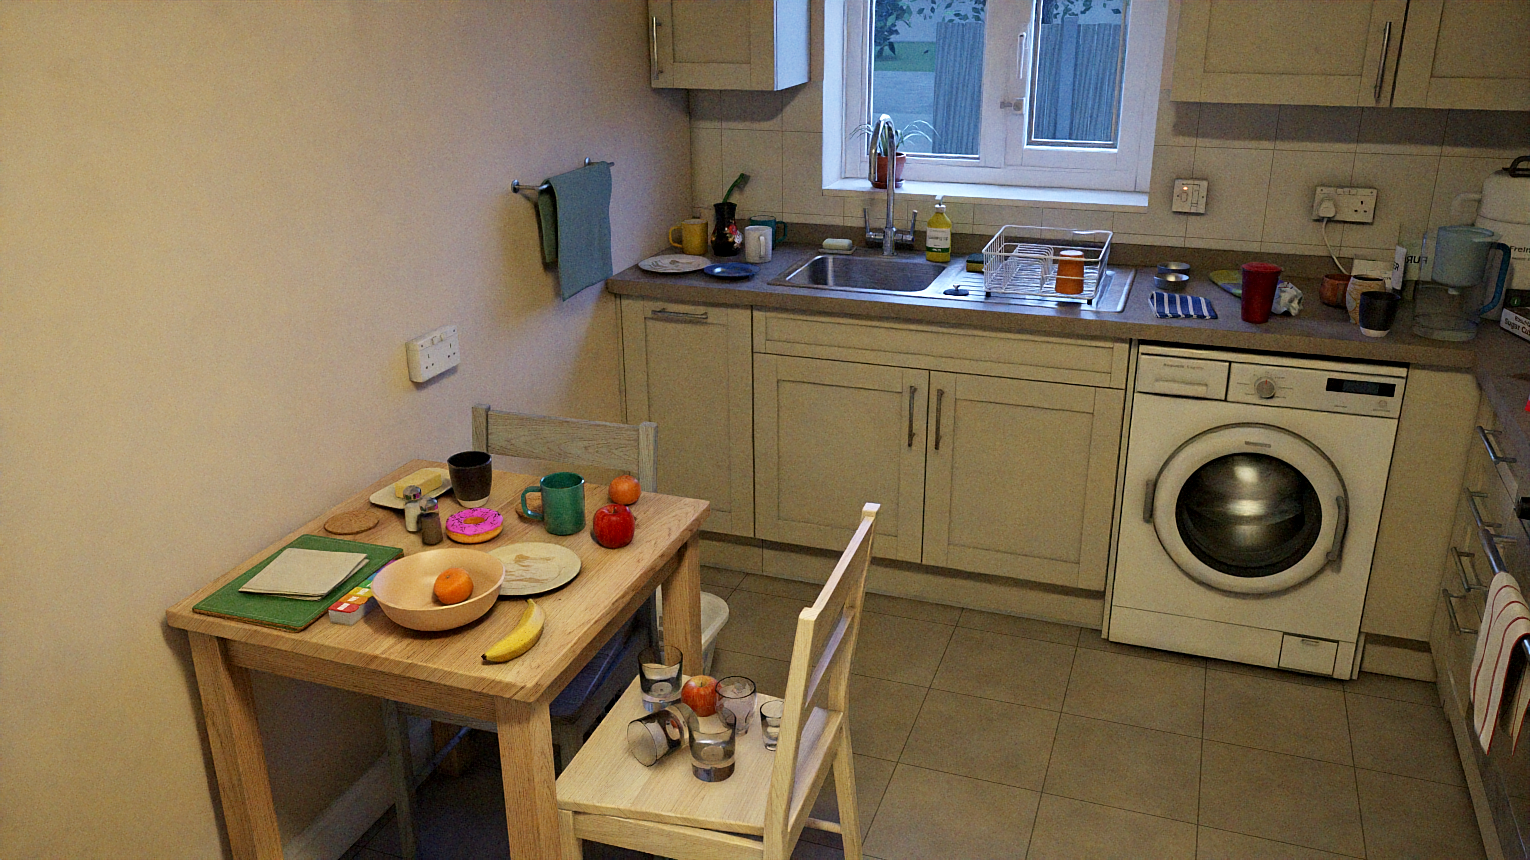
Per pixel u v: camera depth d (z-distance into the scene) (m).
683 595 2.419
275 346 2.240
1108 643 3.337
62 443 1.839
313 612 1.992
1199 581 3.172
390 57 2.452
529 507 2.379
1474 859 2.530
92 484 1.898
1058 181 3.752
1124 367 3.070
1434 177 3.199
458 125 2.697
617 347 3.558
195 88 1.998
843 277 3.683
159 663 2.067
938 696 3.106
